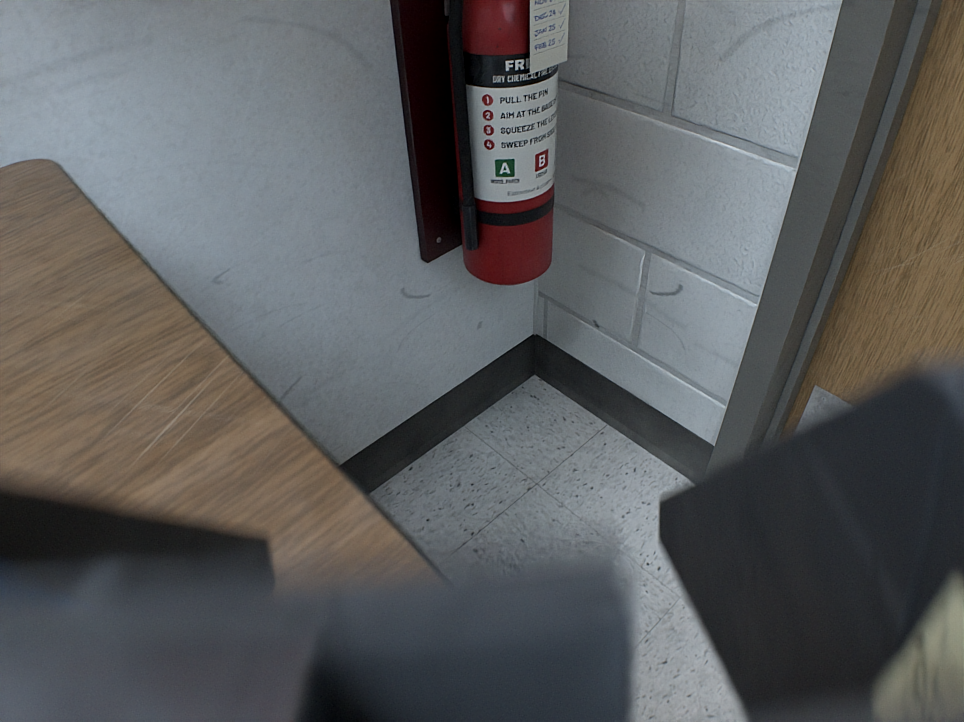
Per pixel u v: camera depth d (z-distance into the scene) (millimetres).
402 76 770
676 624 943
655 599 975
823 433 66
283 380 890
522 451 1198
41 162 496
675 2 727
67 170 573
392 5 716
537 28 670
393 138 820
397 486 1153
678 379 1047
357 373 988
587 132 929
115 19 539
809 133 683
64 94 540
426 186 877
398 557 229
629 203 939
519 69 699
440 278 1014
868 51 596
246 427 277
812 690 71
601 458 1178
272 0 628
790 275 790
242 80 649
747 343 895
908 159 720
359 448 1079
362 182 821
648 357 1077
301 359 895
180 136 633
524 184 797
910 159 718
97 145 581
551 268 1148
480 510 1109
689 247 897
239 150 685
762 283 835
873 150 708
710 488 103
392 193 864
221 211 705
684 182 848
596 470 1159
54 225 417
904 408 52
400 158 844
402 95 790
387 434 1110
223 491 252
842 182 693
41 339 328
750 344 891
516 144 758
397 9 714
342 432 1030
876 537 57
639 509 1095
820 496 67
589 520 1084
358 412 1033
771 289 821
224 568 110
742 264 844
